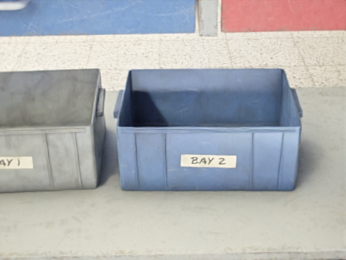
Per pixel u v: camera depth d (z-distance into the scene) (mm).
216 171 1338
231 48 2618
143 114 1607
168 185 1360
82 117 1620
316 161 1467
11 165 1334
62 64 2499
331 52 2564
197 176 1345
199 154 1316
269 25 960
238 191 1367
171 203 1333
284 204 1324
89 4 938
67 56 2570
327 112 1677
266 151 1308
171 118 1612
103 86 2318
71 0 935
